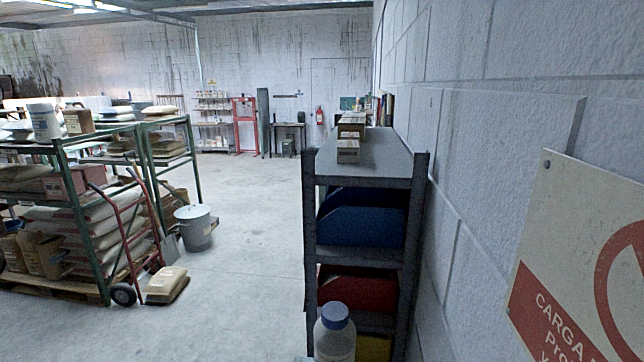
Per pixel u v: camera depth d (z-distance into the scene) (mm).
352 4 6277
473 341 373
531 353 238
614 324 160
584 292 184
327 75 7023
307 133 7568
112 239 2507
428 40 725
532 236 247
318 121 7256
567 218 205
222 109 7510
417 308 722
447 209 514
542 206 235
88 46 7680
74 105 2215
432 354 562
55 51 7871
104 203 2434
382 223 736
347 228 754
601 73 184
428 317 610
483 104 374
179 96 7737
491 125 348
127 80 7834
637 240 149
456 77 491
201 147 7617
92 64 7833
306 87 7190
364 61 6796
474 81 415
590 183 184
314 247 723
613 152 173
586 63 197
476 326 366
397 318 756
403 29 1189
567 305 199
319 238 775
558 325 207
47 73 8132
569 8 214
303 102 7322
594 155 189
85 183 2274
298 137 7639
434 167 629
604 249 170
